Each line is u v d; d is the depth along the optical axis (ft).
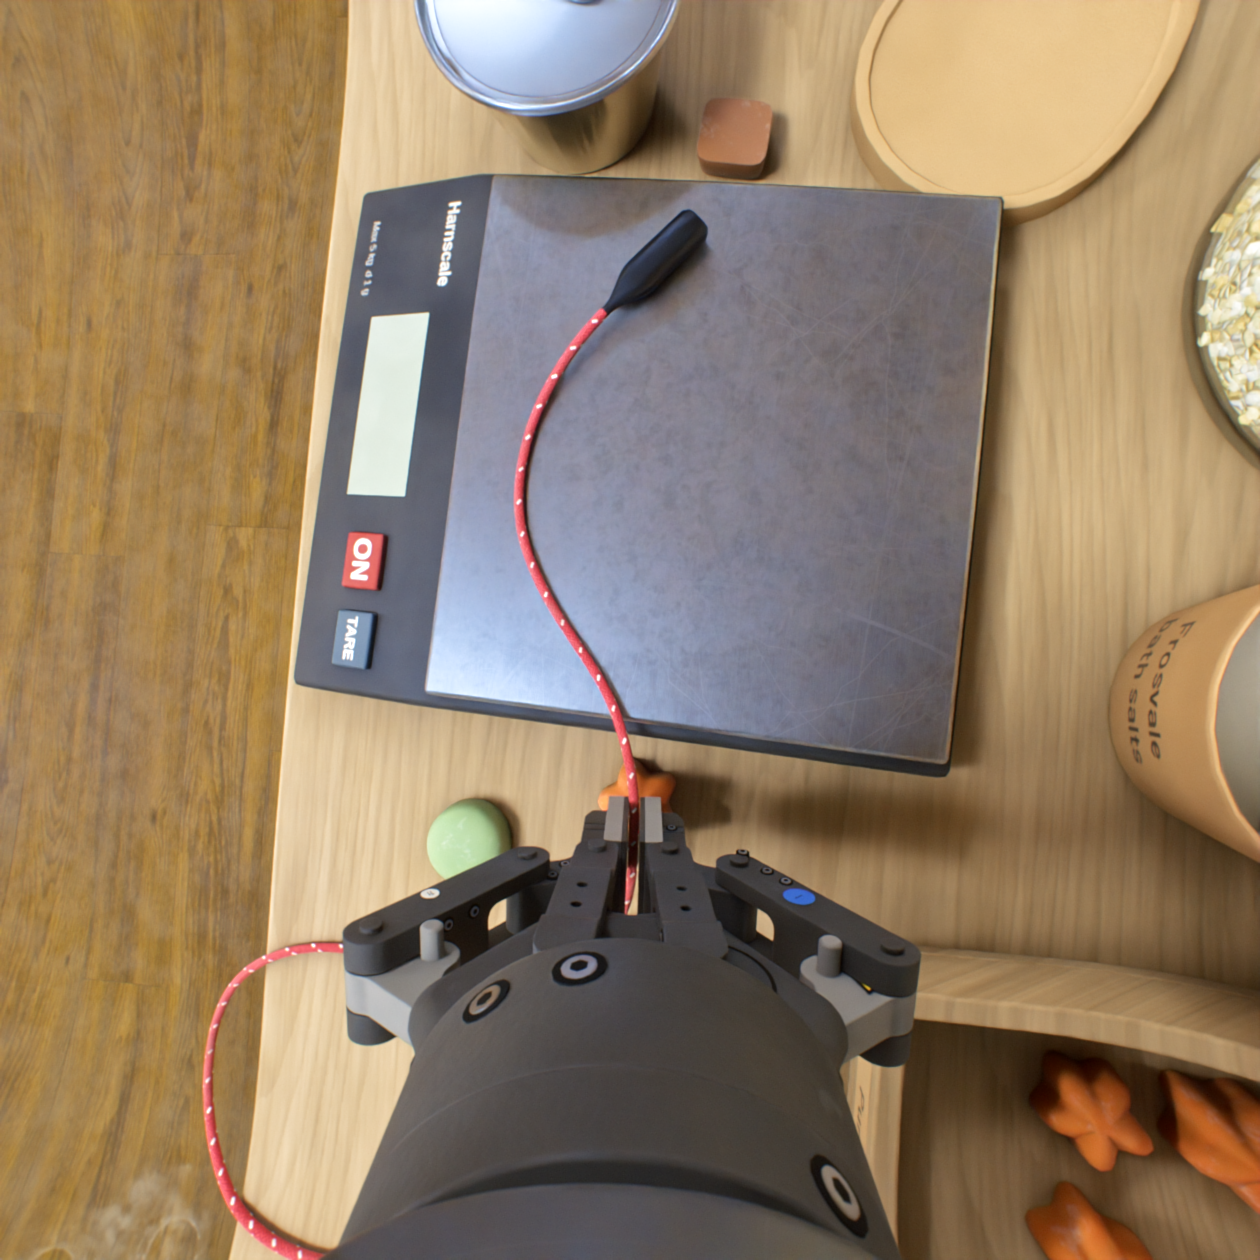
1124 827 0.858
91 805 4.273
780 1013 0.388
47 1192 4.167
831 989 0.544
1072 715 0.872
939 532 0.799
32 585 4.396
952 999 0.736
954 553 0.796
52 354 4.457
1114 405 0.883
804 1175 0.285
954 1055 0.845
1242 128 0.884
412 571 0.901
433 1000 0.488
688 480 0.837
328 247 4.259
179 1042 4.130
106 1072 4.173
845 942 0.559
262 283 4.302
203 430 4.301
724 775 0.920
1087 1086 0.792
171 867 4.189
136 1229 4.096
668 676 0.828
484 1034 0.355
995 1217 0.832
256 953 4.098
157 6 4.457
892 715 0.796
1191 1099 0.785
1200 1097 0.784
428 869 0.962
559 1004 0.356
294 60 4.348
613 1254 0.193
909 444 0.808
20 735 4.354
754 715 0.814
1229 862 0.843
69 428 4.418
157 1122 4.119
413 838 0.966
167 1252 4.068
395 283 0.946
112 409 4.387
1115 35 0.872
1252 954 0.837
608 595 0.842
